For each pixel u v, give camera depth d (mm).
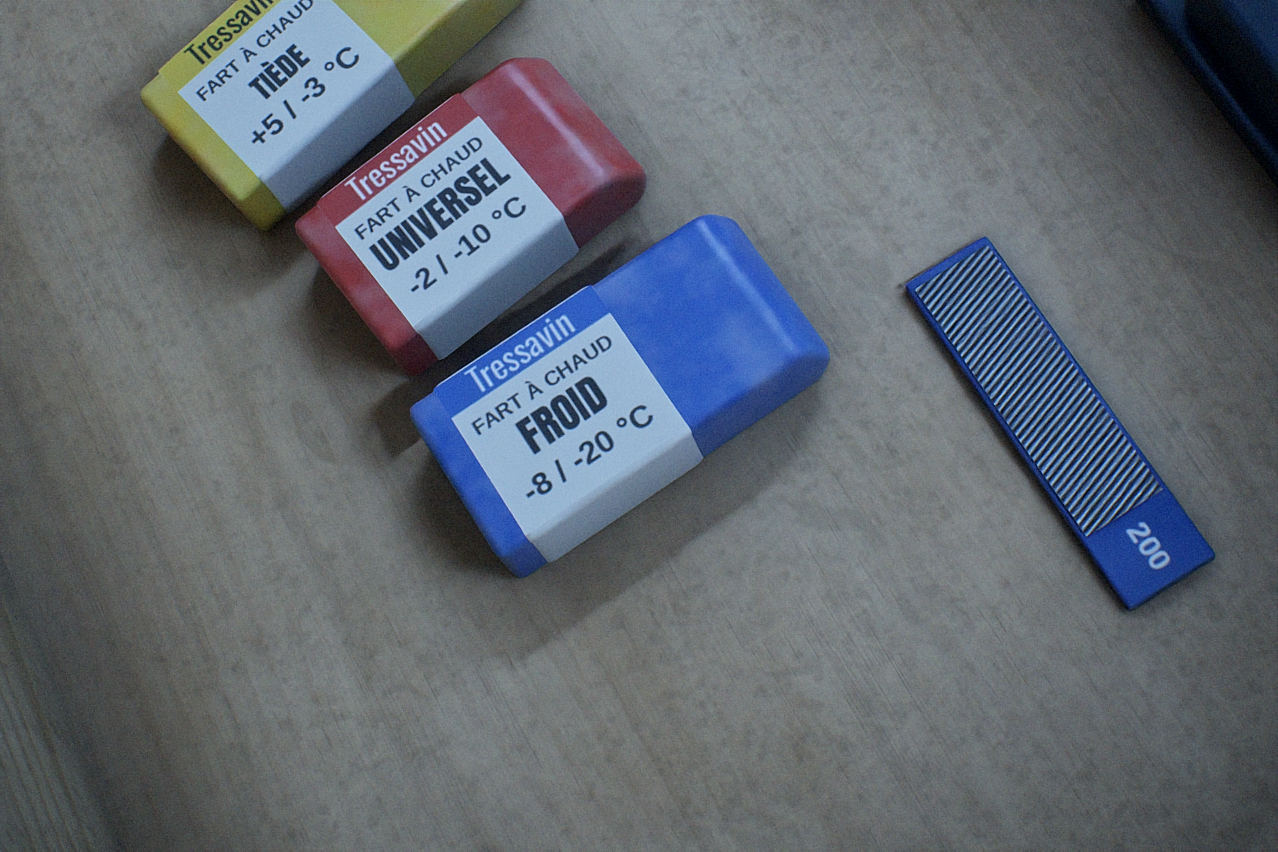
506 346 598
